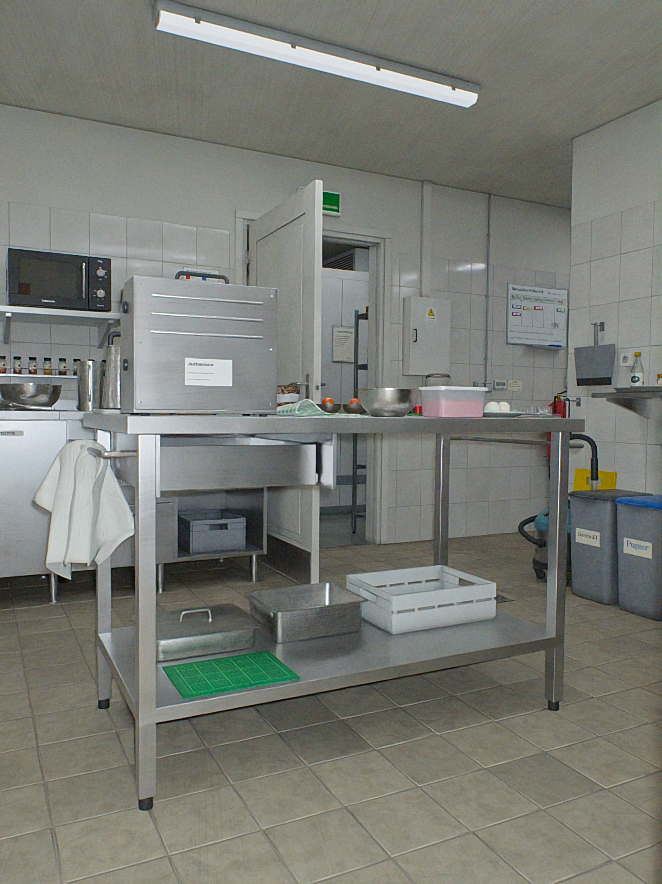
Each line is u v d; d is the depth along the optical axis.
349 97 3.540
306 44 2.972
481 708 2.166
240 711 2.126
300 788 1.697
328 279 6.066
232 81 3.381
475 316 5.090
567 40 2.976
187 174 4.110
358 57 3.085
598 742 1.951
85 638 2.786
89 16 2.833
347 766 1.805
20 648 2.667
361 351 6.243
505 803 1.641
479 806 1.629
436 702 2.208
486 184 4.869
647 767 1.815
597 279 3.898
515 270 5.237
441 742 1.941
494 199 5.120
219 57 3.152
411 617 2.158
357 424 1.758
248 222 4.287
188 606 3.251
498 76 3.302
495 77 3.312
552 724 2.060
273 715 2.101
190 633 1.915
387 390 1.832
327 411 2.156
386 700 2.219
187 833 1.512
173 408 1.562
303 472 1.871
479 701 2.218
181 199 4.100
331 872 1.389
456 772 1.779
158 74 3.318
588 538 3.422
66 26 2.909
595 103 3.579
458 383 5.049
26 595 3.415
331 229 4.527
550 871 1.399
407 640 2.082
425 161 4.434
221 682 1.740
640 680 2.407
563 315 5.456
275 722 2.054
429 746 1.917
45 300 3.429
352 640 2.076
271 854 1.445
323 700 2.215
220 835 1.506
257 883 1.356
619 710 2.163
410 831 1.527
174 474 1.716
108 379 2.025
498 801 1.650
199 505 4.204
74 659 2.550
